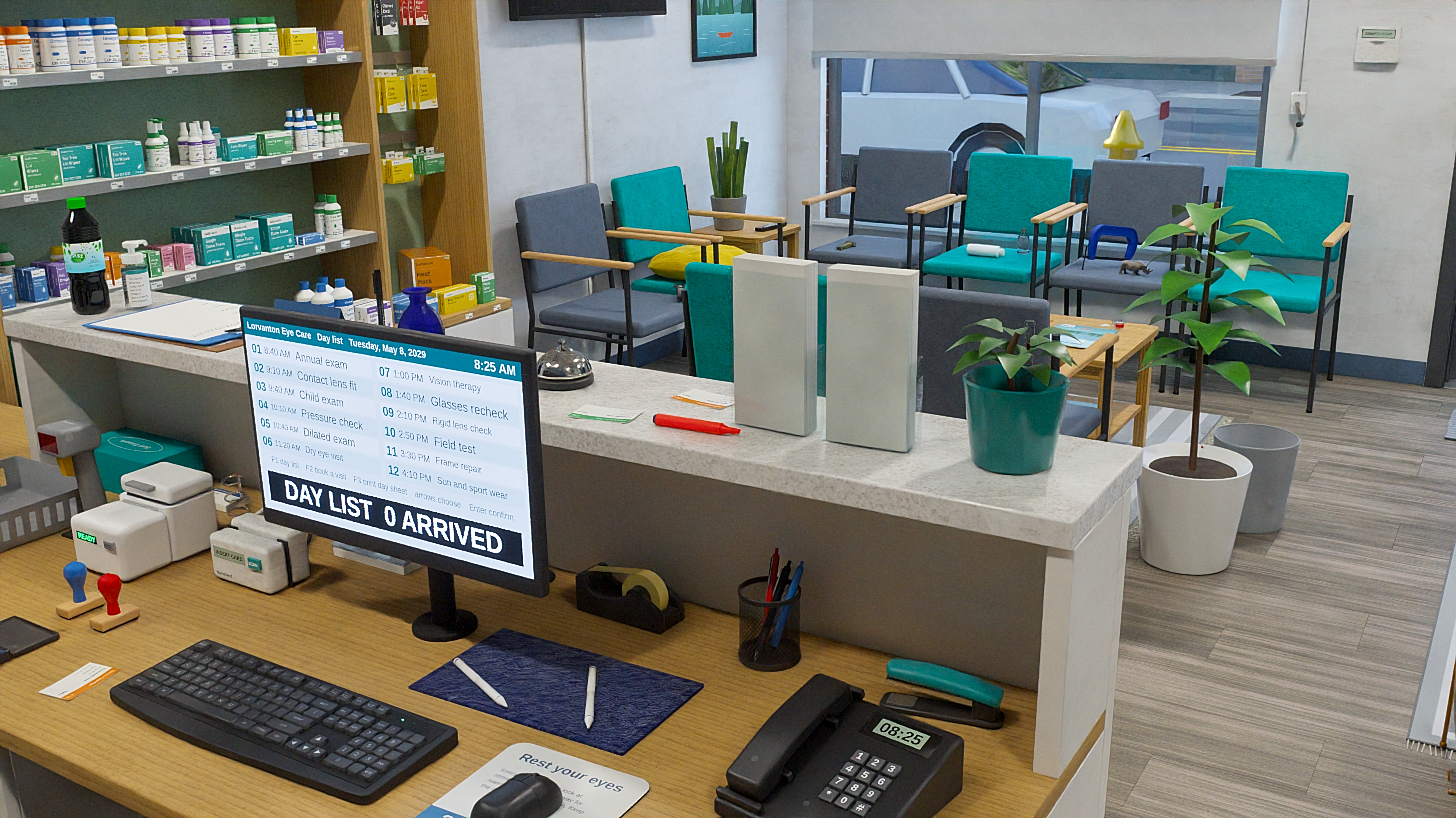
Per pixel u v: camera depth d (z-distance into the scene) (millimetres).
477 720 1622
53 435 2108
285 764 1507
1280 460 3982
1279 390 5500
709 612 1896
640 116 5720
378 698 1675
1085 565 1447
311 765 1502
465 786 1481
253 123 4019
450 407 1624
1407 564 3837
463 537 1670
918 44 6280
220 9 3862
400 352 1646
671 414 1751
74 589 1906
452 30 4400
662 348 6111
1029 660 1666
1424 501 4301
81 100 3538
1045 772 1487
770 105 6630
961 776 1448
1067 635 1430
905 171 6366
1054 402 1485
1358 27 5308
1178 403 5350
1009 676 1686
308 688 1652
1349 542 3996
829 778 1417
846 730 1474
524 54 5037
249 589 1989
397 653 1790
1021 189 6082
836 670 1729
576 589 1897
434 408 1639
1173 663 3303
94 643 1826
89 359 2482
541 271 5082
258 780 1501
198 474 2103
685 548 1910
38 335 2306
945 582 1701
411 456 1683
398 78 4299
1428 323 5470
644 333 4877
